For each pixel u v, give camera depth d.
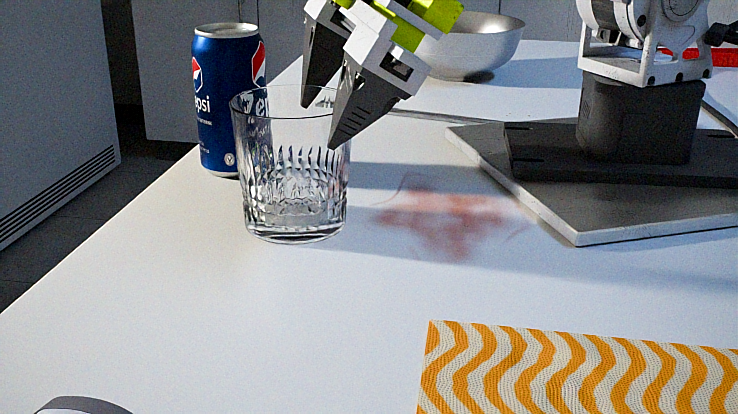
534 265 0.480
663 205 0.545
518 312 0.427
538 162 0.598
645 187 0.577
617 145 0.594
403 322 0.416
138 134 3.052
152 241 0.506
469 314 0.424
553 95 0.875
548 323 0.417
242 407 0.347
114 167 2.604
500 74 0.970
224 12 2.436
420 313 0.425
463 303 0.436
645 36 0.552
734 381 0.368
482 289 0.451
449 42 0.870
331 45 0.542
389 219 0.543
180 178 0.615
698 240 0.517
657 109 0.579
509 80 0.941
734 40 0.560
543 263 0.483
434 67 0.904
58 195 2.266
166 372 0.371
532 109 0.819
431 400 0.351
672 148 0.590
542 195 0.560
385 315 0.422
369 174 0.628
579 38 2.283
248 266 0.475
